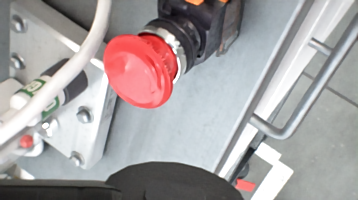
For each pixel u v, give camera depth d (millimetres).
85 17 337
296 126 386
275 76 403
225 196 83
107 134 392
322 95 1347
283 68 426
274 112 1337
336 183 1485
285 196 1631
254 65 283
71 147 394
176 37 221
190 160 358
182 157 361
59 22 338
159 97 214
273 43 268
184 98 328
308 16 357
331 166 1461
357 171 1420
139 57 206
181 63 222
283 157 1544
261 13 262
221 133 326
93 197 76
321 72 348
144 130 369
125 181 83
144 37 222
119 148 398
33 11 338
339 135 1387
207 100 317
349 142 1381
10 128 243
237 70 291
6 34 398
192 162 358
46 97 247
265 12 260
